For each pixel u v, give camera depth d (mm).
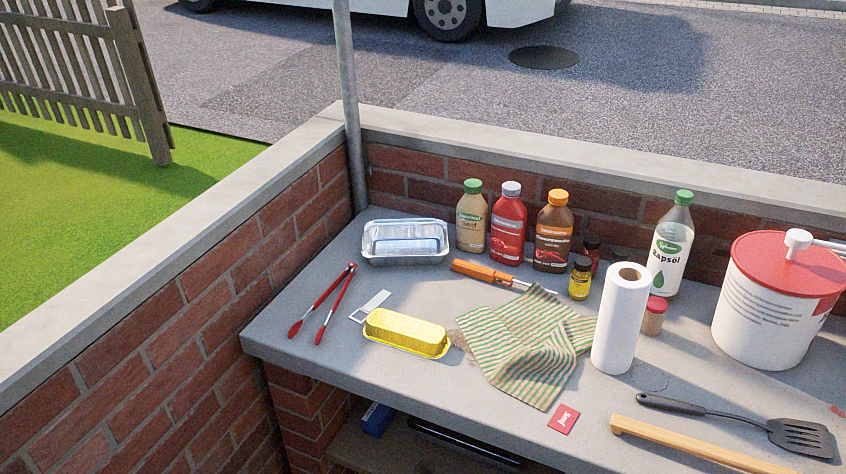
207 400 1365
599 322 1177
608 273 1115
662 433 1058
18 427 949
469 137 1545
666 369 1222
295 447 1585
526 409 1151
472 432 1159
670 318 1342
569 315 1352
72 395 1029
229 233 1315
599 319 1176
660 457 1058
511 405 1159
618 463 1051
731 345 1229
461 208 1491
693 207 1351
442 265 1520
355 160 1644
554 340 1278
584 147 1482
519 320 1344
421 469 1523
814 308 1099
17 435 951
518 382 1200
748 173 1358
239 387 1472
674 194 1348
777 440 1075
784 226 1286
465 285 1454
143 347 1153
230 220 1291
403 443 1587
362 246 1523
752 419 1118
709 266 1416
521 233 1447
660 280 1340
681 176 1355
